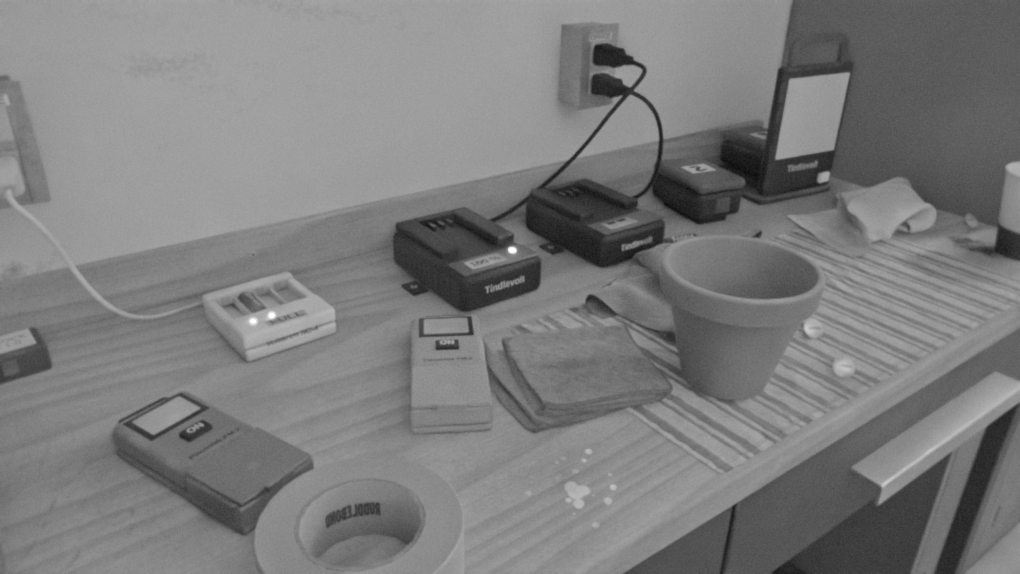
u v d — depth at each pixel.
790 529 0.721
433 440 0.638
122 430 0.595
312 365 0.736
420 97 0.955
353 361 0.744
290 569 0.451
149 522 0.549
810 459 0.689
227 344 0.767
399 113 0.946
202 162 0.827
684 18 1.177
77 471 0.595
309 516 0.501
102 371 0.720
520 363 0.718
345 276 0.909
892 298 0.882
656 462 0.618
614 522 0.558
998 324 0.840
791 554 0.745
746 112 1.352
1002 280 0.931
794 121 1.107
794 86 1.079
